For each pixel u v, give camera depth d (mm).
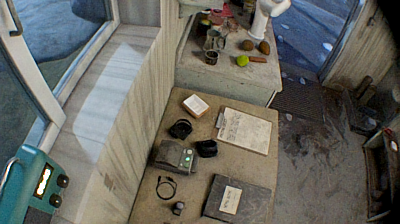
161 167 978
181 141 1091
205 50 1232
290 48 2760
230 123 1147
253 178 986
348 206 1513
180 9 933
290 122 2056
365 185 1610
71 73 533
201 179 986
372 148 1803
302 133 1985
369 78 1854
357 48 1700
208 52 1169
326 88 2362
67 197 398
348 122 2074
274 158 1041
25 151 307
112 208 627
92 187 455
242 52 1253
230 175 996
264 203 887
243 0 1559
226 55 1229
